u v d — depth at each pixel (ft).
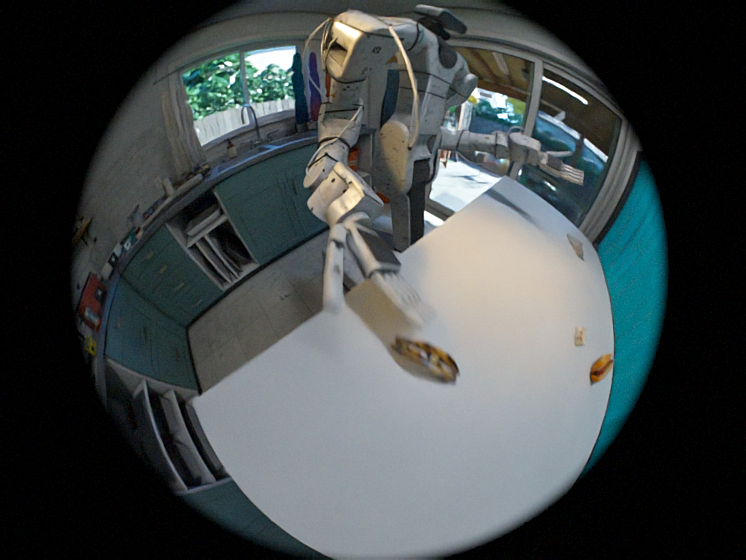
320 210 0.894
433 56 0.525
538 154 0.945
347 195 0.790
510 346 0.715
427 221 5.724
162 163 1.474
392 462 0.413
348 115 1.158
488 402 0.545
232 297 3.812
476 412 0.526
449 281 1.012
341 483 0.328
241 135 2.873
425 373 0.688
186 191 1.884
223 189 2.297
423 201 2.008
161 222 1.456
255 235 3.486
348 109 1.093
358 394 0.636
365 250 0.689
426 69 0.652
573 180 0.701
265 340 3.183
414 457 0.422
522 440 0.327
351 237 0.723
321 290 4.026
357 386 0.660
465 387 0.620
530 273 1.038
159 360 1.227
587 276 0.981
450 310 0.890
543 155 0.930
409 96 0.974
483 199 1.760
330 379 0.677
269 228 3.678
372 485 0.325
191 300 2.750
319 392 0.634
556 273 1.030
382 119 4.728
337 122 1.160
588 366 0.409
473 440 0.429
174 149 1.157
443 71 0.686
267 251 4.003
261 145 3.466
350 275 2.795
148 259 1.437
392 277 0.736
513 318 0.821
